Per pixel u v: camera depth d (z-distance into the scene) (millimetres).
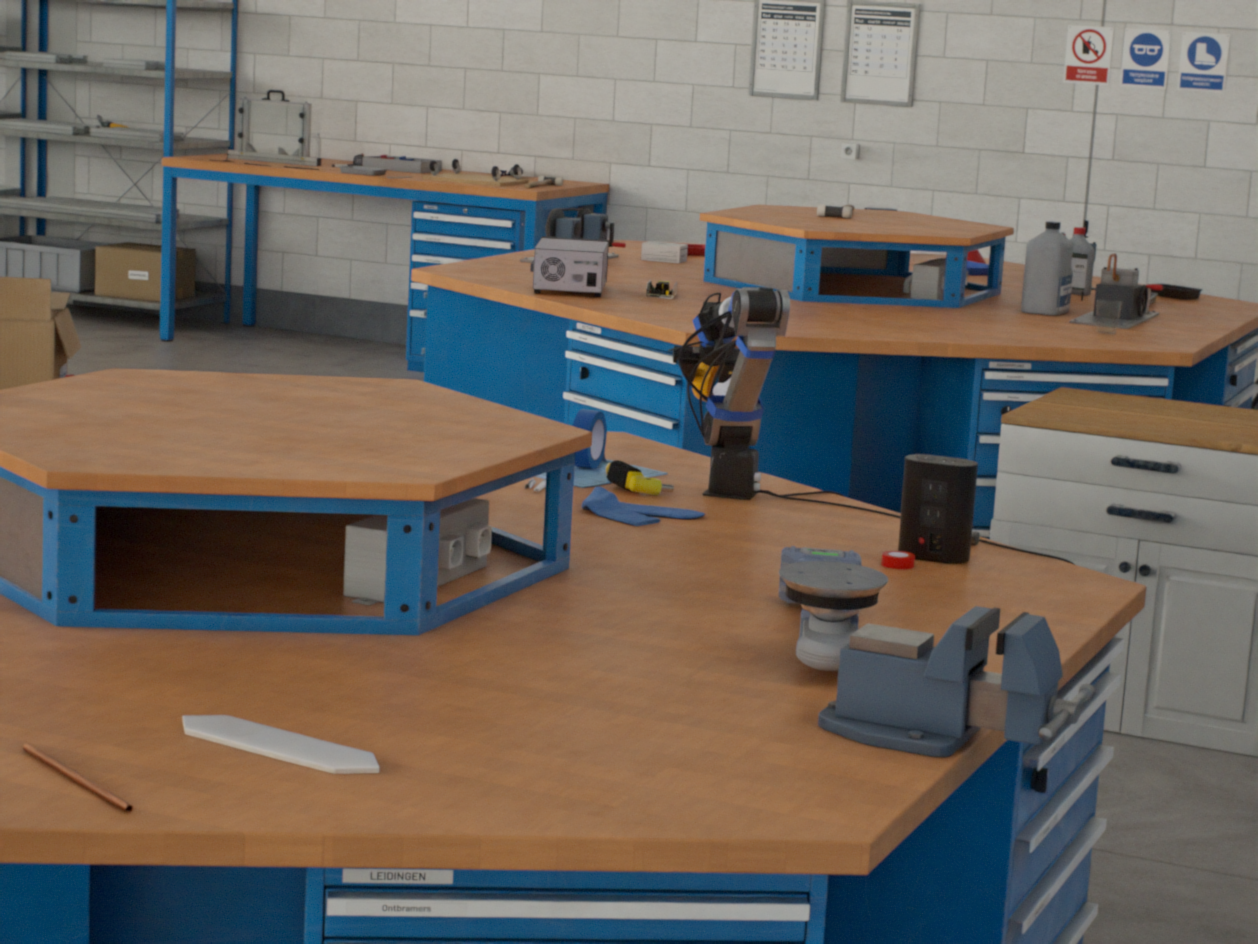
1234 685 6067
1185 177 10560
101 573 3681
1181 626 6099
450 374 7906
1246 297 10534
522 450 3651
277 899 3333
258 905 3332
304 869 3329
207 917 3327
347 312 12342
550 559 3836
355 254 12273
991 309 7655
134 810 2651
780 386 7014
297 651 3315
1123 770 5903
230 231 12518
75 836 2583
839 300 7597
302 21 12192
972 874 3535
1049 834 3736
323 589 3660
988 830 3515
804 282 7573
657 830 2682
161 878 3309
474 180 11171
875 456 7560
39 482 3328
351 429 3743
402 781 2798
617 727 3052
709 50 11349
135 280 12196
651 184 11569
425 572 3424
